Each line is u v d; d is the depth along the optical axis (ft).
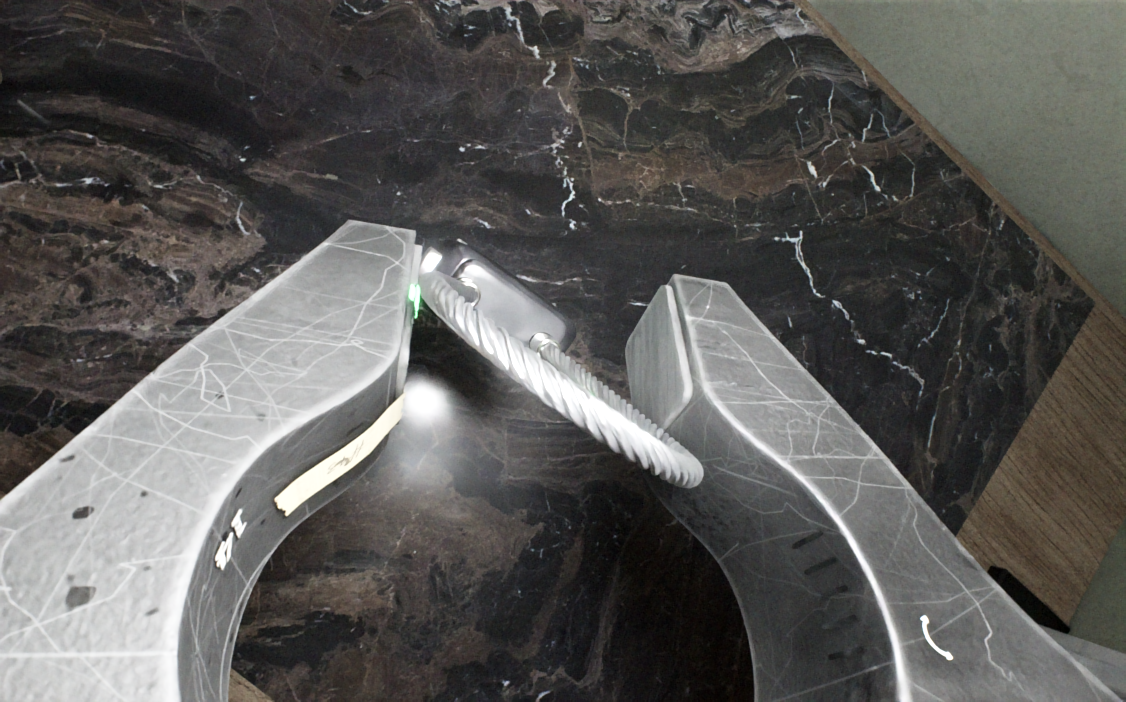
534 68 1.169
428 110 1.117
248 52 1.062
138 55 1.024
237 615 0.212
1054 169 1.466
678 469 0.175
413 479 1.045
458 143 1.123
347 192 1.072
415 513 1.040
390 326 0.219
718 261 1.207
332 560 1.005
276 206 1.045
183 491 0.164
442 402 1.068
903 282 1.292
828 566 0.220
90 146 0.994
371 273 0.234
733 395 0.241
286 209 1.048
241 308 0.208
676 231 1.195
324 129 1.075
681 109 1.225
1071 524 1.330
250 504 0.189
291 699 0.971
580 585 1.085
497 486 1.073
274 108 1.061
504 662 1.045
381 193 1.084
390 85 1.107
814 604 0.226
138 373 0.974
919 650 0.189
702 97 1.238
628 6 1.225
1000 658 0.195
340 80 1.090
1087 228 1.529
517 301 0.365
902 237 1.304
